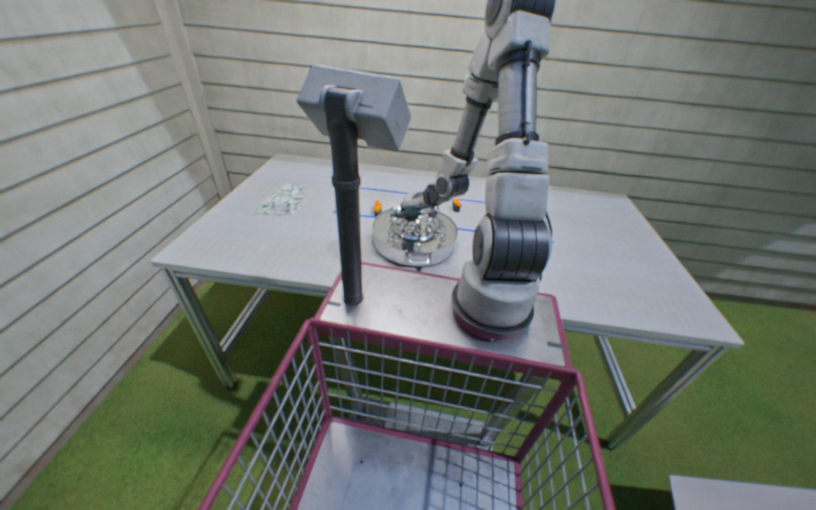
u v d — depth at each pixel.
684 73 1.415
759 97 1.436
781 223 1.779
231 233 1.124
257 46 1.512
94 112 1.215
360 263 0.668
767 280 2.007
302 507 0.724
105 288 1.338
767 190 1.684
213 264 0.998
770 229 1.802
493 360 0.616
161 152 1.532
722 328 0.938
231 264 1.004
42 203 1.079
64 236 1.156
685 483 1.096
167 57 1.502
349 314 0.703
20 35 0.971
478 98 0.702
